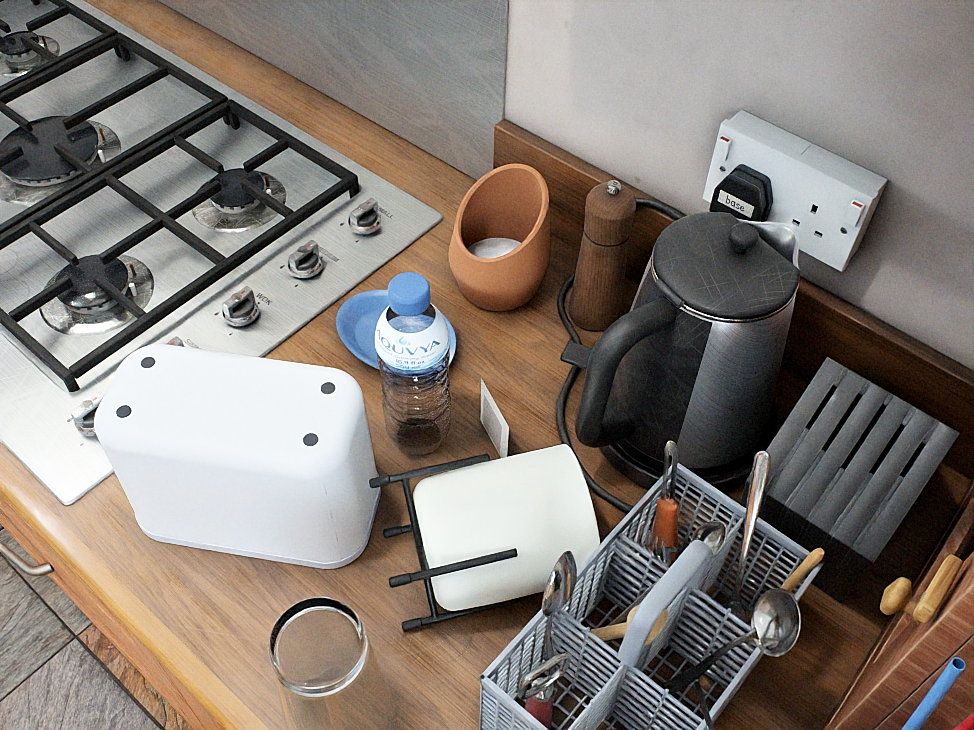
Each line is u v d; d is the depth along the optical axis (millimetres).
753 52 786
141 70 1313
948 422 860
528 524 725
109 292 991
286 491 726
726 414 797
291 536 782
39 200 1135
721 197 828
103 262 1026
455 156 1142
